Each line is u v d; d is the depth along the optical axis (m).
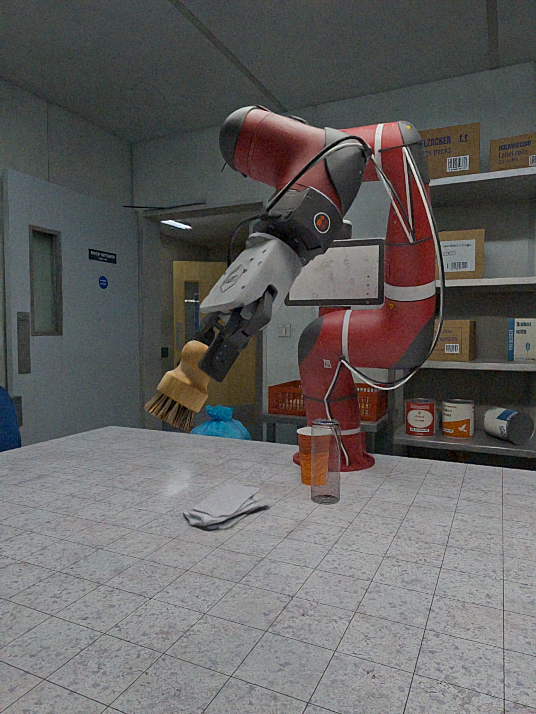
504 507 0.945
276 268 0.536
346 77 2.747
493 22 2.250
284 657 0.510
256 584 0.656
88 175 3.346
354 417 1.227
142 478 1.125
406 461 1.277
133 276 3.632
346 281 1.220
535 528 0.845
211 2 2.122
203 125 3.394
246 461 1.273
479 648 0.525
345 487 1.064
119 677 0.480
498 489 1.053
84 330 3.211
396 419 2.967
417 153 0.926
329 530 0.834
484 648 0.525
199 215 3.677
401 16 2.213
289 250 0.550
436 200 2.624
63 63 2.610
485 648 0.525
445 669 0.492
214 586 0.651
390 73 2.703
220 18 2.231
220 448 1.413
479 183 2.321
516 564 0.714
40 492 1.026
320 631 0.554
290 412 2.686
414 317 1.045
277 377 3.292
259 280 0.524
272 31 2.327
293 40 2.398
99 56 2.543
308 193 0.550
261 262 0.534
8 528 0.839
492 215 2.692
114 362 3.472
